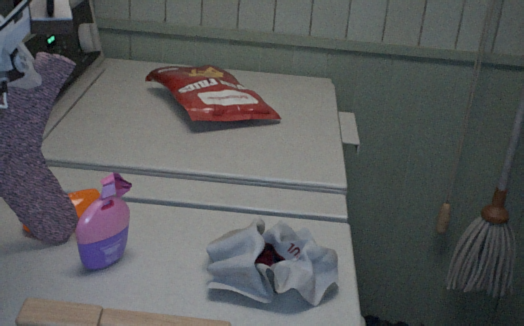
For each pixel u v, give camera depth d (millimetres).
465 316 1965
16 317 740
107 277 862
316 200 1091
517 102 1681
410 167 1775
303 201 1084
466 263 1774
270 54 1669
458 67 1653
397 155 1762
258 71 1689
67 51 1431
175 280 867
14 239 924
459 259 1780
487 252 1748
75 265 880
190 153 1183
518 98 1677
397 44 1631
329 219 1053
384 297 1954
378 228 1859
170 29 1648
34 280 845
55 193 888
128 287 847
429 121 1717
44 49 1313
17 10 695
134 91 1441
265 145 1238
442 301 1948
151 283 858
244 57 1676
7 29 697
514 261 1876
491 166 1759
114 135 1227
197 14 1639
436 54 1633
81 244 841
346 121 1377
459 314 1963
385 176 1790
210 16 1640
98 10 1651
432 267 1901
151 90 1454
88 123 1268
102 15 1655
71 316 752
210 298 839
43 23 681
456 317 1968
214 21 1644
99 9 1649
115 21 1648
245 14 1632
